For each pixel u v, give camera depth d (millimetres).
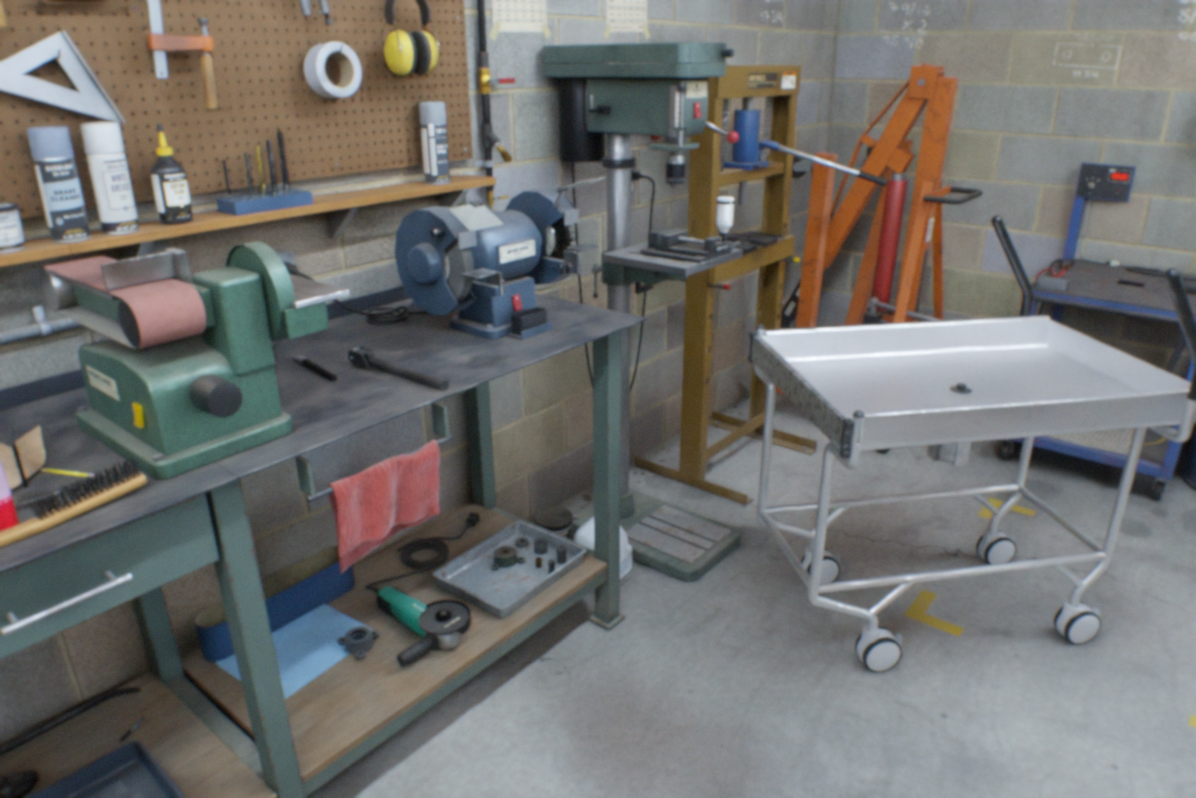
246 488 1962
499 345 1828
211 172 1694
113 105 1481
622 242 2455
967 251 3711
